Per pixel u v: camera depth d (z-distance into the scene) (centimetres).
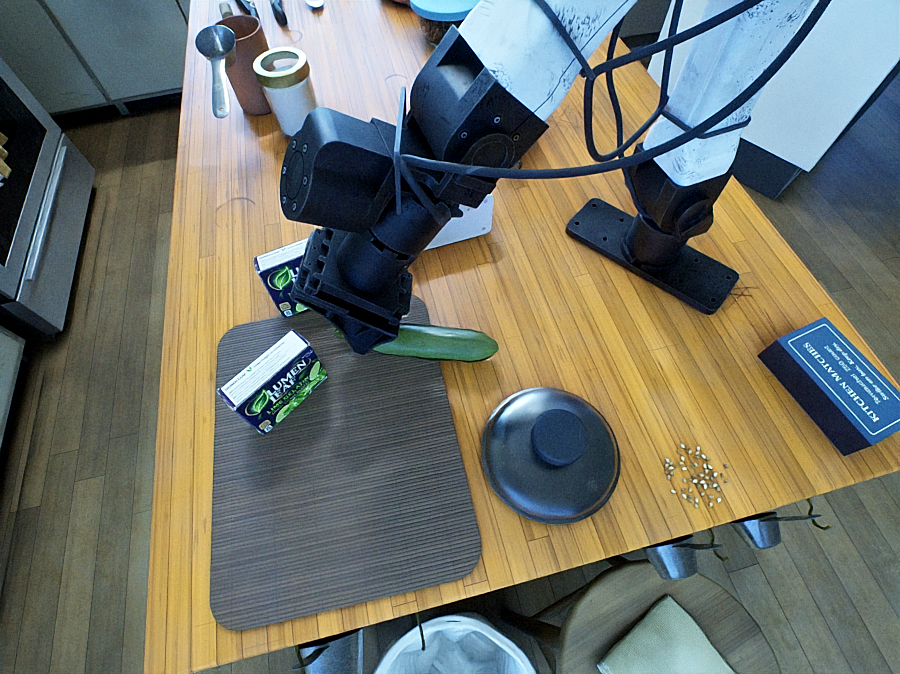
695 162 38.3
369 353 49.3
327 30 82.9
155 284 153.0
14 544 113.6
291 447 44.5
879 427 40.4
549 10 23.4
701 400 46.0
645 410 45.7
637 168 44.1
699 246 55.7
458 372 48.3
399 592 38.1
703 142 36.9
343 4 87.5
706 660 61.4
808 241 154.1
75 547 113.0
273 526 40.9
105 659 101.2
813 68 131.3
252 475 43.2
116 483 120.6
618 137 41.1
